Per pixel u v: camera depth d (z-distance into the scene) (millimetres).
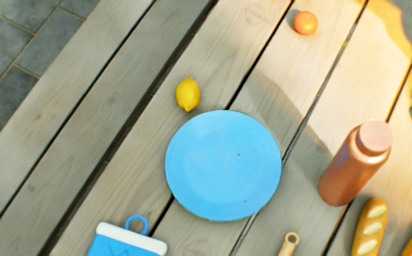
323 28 1125
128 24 1492
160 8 1512
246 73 1088
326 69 1085
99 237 932
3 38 2011
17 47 1993
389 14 1139
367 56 1097
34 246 1246
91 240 953
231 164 992
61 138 1357
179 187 968
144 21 1495
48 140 1356
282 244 945
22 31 2022
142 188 991
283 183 990
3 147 1349
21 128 1370
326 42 1111
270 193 956
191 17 1498
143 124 1042
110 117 1378
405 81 1077
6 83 1932
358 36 1117
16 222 1270
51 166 1327
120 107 1389
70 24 2030
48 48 1988
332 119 1041
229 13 1143
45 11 2057
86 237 955
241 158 997
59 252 944
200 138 1014
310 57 1097
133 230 959
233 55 1101
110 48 1462
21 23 2037
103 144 1349
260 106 1053
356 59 1094
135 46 1463
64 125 1391
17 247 1245
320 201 975
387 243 941
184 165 992
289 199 978
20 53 1989
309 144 1020
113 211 974
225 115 1020
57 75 1431
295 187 987
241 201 962
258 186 973
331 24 1129
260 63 1092
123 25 1491
